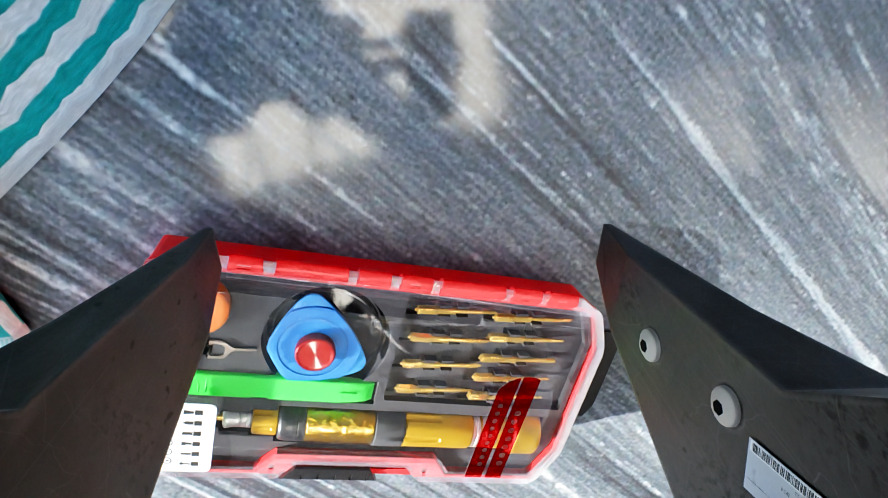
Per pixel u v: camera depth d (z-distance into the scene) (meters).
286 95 0.188
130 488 0.096
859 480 0.066
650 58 0.205
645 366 0.110
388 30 0.185
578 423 0.281
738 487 0.087
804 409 0.073
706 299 0.097
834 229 0.257
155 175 0.191
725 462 0.089
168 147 0.188
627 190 0.228
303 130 0.194
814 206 0.249
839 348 0.292
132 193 0.192
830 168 0.242
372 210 0.211
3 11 0.162
